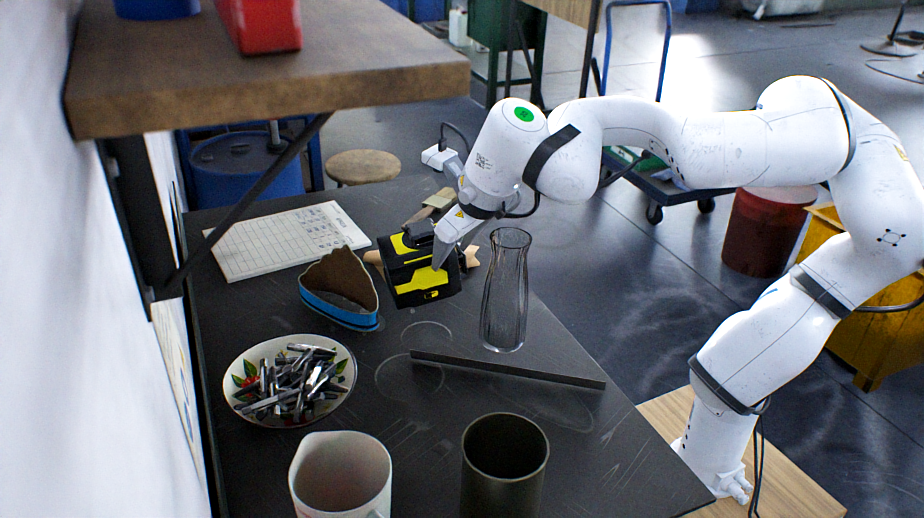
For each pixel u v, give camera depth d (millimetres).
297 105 393
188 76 380
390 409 975
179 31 465
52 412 214
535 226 3105
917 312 2041
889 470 1936
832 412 2130
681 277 2773
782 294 824
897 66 5635
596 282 2722
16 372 188
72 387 247
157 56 412
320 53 428
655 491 865
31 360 204
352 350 1085
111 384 323
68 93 350
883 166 716
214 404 973
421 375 1039
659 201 2972
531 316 1176
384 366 1054
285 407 894
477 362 1038
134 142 477
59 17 407
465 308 1191
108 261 395
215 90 370
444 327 1143
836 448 2002
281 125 3681
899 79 5310
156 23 482
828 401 2172
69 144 348
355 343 1100
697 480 882
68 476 217
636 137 816
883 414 2129
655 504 848
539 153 742
